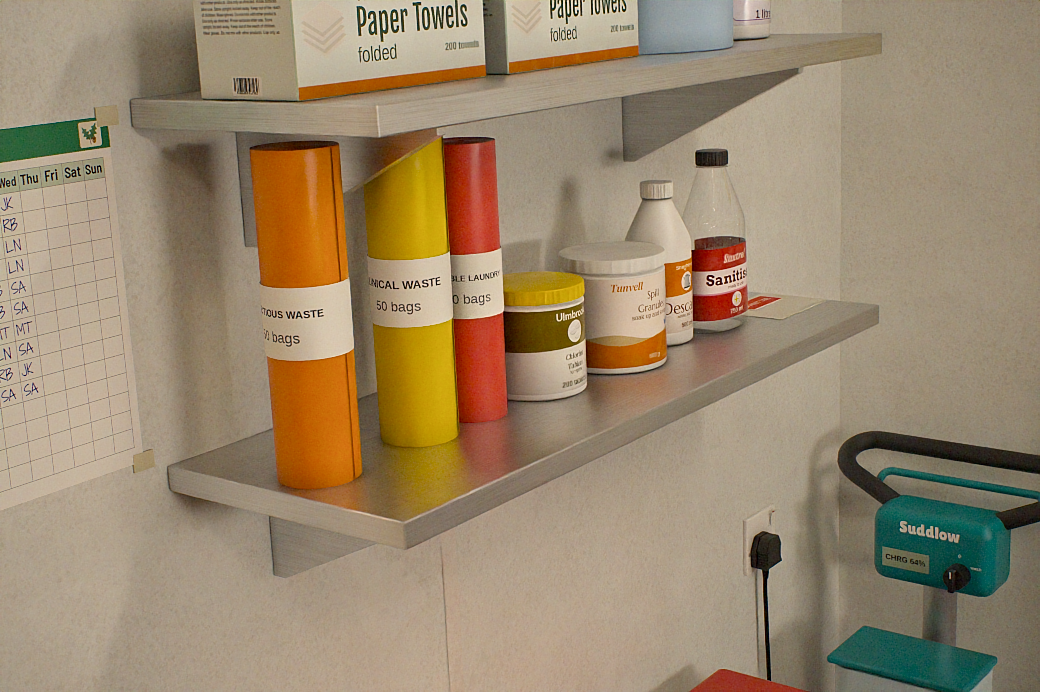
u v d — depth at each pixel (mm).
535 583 1830
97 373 1286
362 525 1221
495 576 1765
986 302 2260
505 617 1789
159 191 1320
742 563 2242
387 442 1392
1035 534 2291
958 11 2193
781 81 1727
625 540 1980
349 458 1289
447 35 1299
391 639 1630
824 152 2306
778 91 2172
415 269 1340
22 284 1219
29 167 1212
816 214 2308
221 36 1206
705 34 1569
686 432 2073
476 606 1742
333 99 1182
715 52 1549
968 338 2289
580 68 1404
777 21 2148
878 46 1770
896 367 2371
